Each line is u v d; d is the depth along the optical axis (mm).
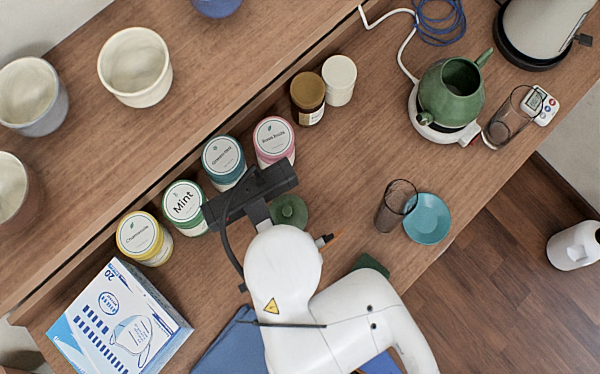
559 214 1879
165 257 892
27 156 483
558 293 1793
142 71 503
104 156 484
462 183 963
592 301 1785
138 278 821
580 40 1013
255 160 974
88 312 773
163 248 860
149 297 783
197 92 505
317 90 912
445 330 1753
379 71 1033
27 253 456
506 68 1038
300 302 428
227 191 575
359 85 1023
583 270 1818
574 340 1745
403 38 1057
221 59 516
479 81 939
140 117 496
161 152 485
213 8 490
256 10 533
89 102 501
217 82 508
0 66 485
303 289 425
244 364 855
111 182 476
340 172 968
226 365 854
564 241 1701
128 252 812
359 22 1032
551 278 1809
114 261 799
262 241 429
